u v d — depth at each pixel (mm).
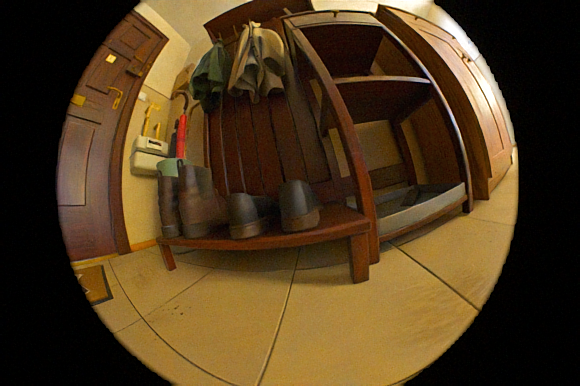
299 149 545
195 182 276
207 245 215
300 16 253
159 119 695
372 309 100
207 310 136
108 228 255
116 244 275
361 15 204
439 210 170
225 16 475
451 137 171
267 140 540
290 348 74
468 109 113
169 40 544
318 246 362
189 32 684
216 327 102
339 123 222
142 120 536
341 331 85
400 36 207
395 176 417
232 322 117
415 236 213
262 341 86
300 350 70
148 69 455
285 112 531
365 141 489
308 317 122
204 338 76
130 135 452
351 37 277
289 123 524
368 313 97
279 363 54
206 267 308
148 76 491
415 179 391
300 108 518
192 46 907
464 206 150
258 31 495
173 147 584
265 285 217
